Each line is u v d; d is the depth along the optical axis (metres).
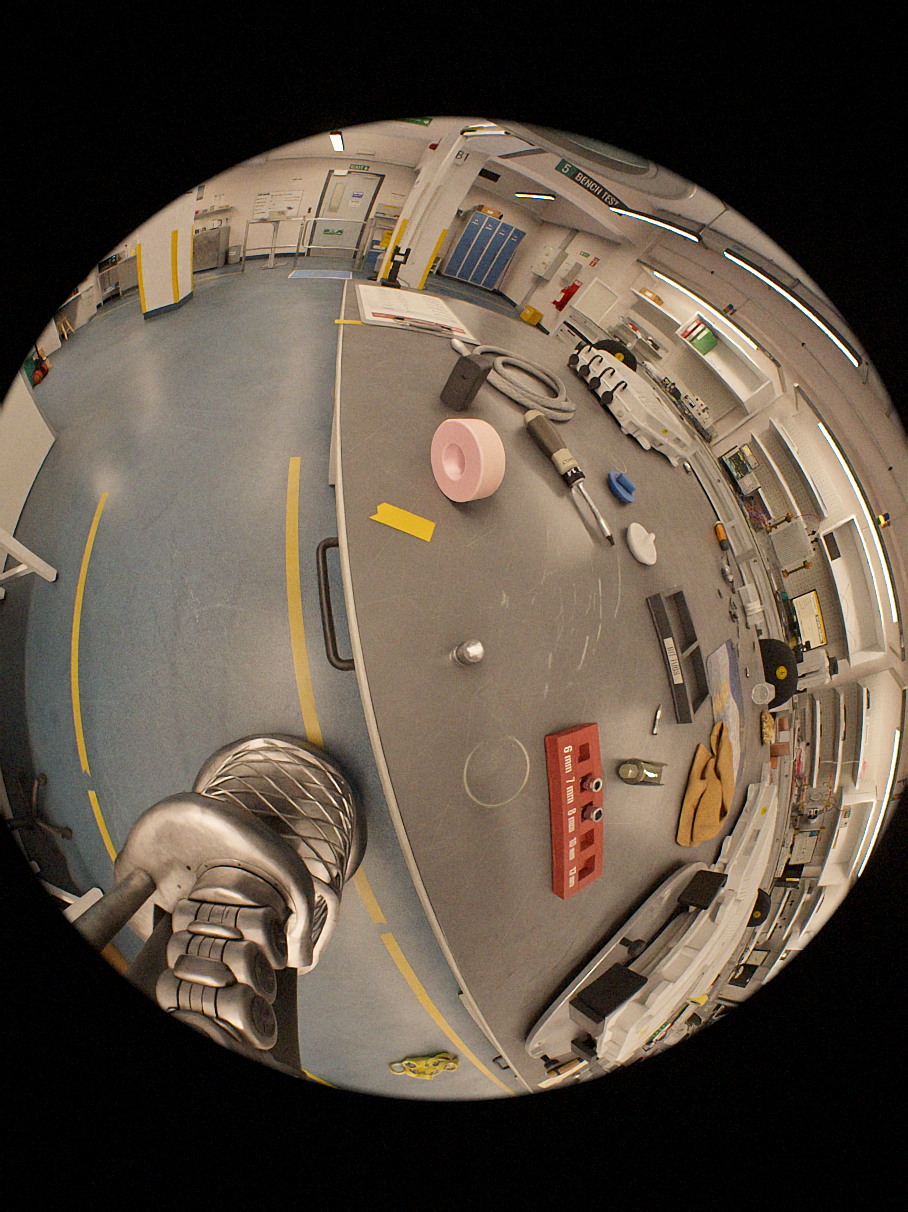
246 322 1.269
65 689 0.423
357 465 0.220
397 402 0.263
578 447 0.375
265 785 0.586
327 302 1.697
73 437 0.528
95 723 0.477
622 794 0.222
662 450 0.573
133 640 0.651
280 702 0.838
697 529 0.529
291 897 0.259
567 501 0.311
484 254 2.851
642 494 0.423
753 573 1.392
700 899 0.149
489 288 3.723
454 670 0.199
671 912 0.168
